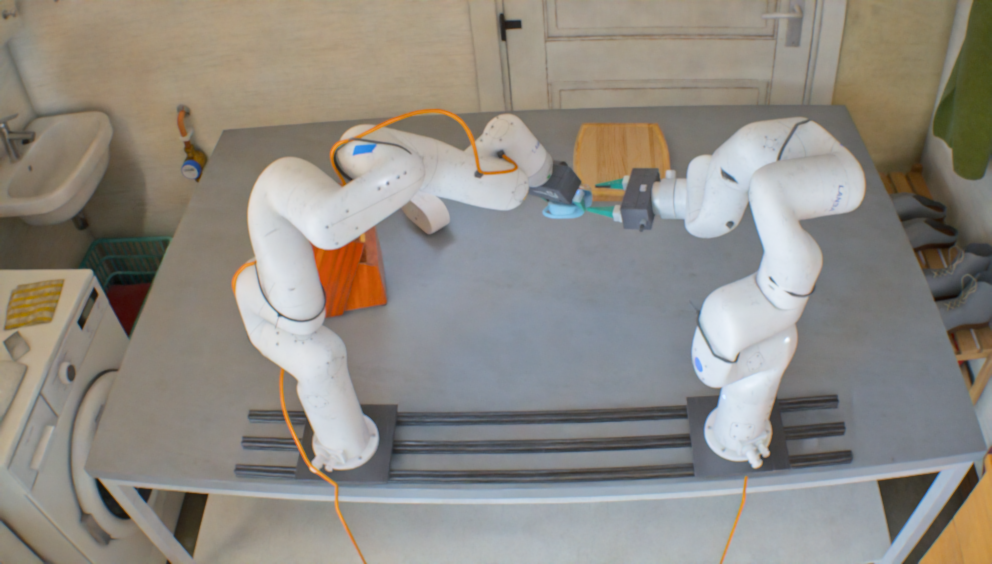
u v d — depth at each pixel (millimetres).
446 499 1493
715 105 2252
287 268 1161
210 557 1969
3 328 1777
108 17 2301
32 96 2513
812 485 1440
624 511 1997
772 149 1125
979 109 1844
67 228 2787
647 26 2269
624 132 2156
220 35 2346
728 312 1126
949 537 1463
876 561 1792
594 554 1916
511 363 1653
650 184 1530
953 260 1998
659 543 1918
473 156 1289
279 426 1578
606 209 1541
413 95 2473
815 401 1482
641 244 1870
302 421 1574
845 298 1690
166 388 1666
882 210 1882
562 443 1483
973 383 1999
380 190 1118
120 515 1907
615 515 1991
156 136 2620
